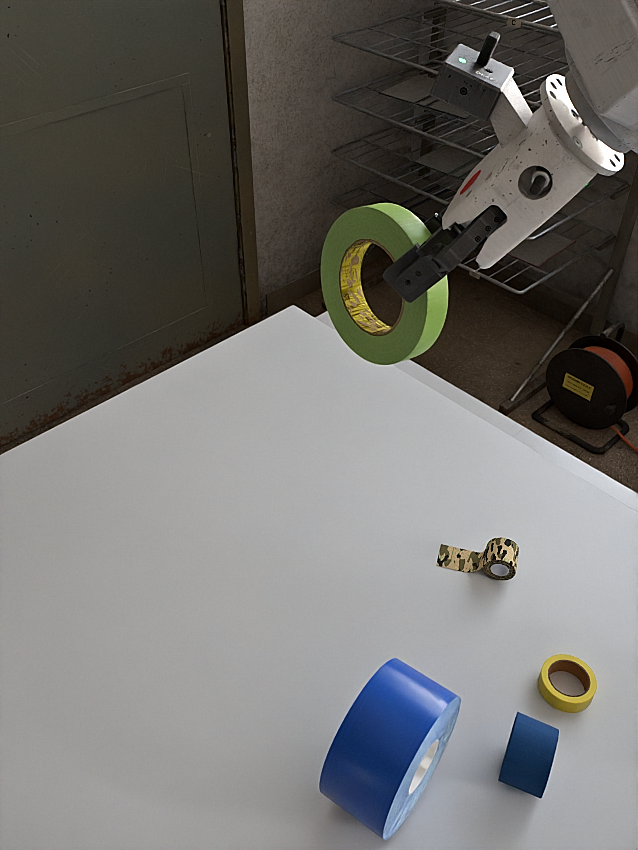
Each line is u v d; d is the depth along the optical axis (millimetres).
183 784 748
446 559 942
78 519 988
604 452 2286
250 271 2625
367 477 1043
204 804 734
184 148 2228
